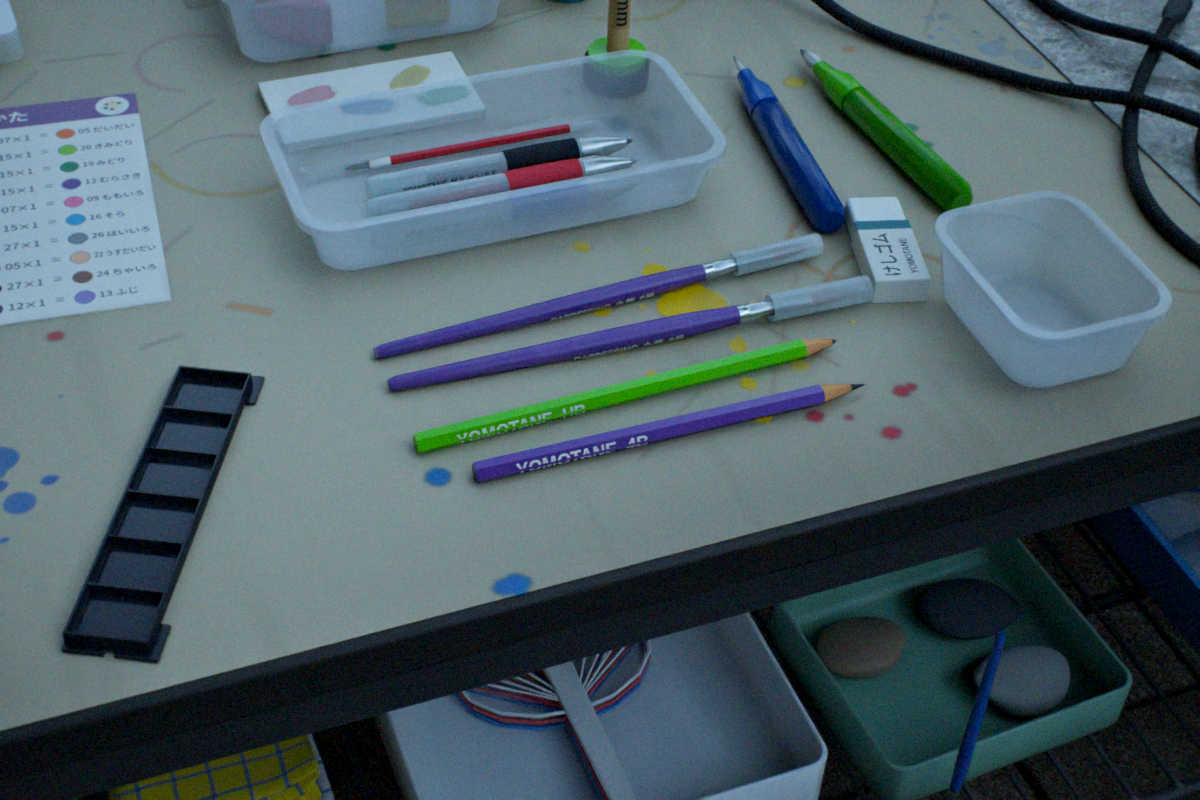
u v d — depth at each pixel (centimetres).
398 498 59.8
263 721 60.4
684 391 64.5
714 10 84.9
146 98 77.2
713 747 103.6
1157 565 111.6
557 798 100.5
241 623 55.5
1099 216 73.7
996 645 88.7
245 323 66.3
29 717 52.5
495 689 105.7
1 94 76.9
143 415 62.3
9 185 71.9
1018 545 111.9
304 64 79.8
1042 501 69.3
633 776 101.9
